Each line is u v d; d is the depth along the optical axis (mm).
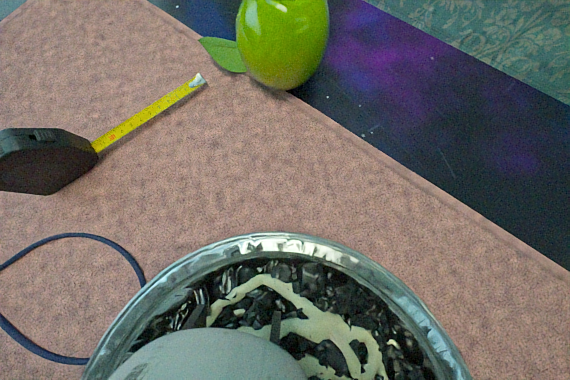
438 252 158
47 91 197
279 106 188
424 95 192
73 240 166
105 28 212
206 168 177
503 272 154
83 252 164
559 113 185
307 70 157
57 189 172
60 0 221
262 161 177
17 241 167
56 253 164
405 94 192
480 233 160
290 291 118
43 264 163
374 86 195
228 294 123
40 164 146
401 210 165
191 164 178
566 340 144
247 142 181
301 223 165
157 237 165
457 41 197
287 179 173
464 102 189
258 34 134
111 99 194
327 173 173
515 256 156
